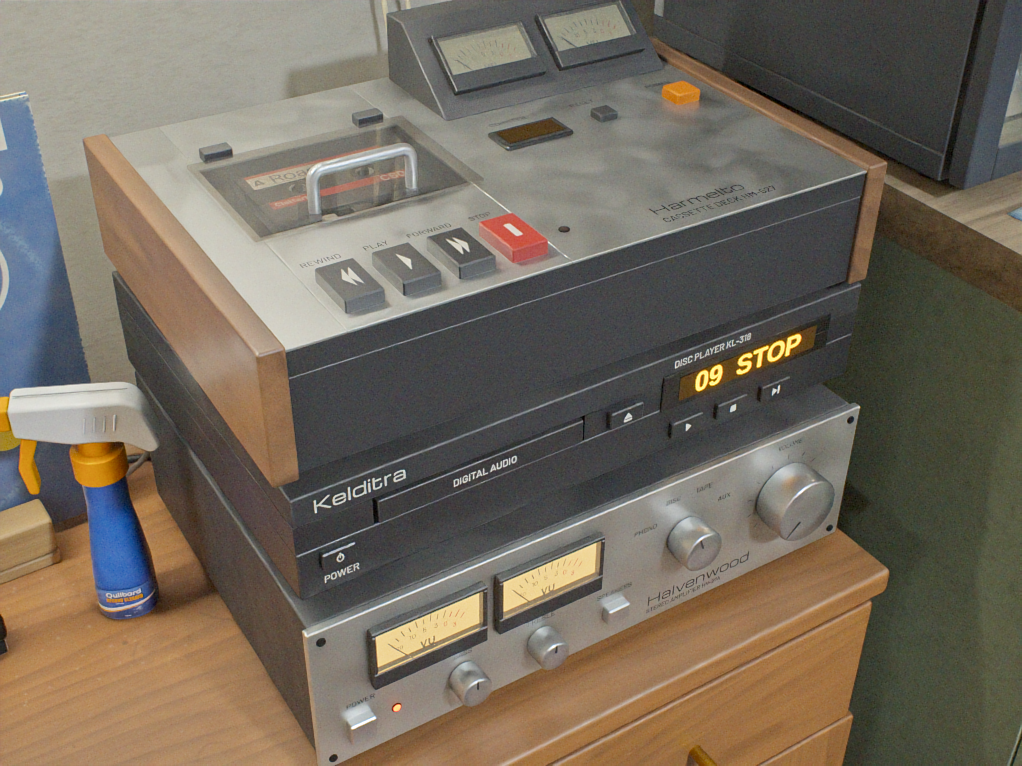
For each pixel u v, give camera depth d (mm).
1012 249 849
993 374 895
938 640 1026
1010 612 950
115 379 1047
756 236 754
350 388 651
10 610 885
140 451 1026
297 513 669
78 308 998
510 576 754
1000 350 883
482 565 745
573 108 846
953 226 885
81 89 916
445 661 771
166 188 751
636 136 812
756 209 742
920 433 973
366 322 636
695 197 745
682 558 817
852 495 1062
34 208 818
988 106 853
